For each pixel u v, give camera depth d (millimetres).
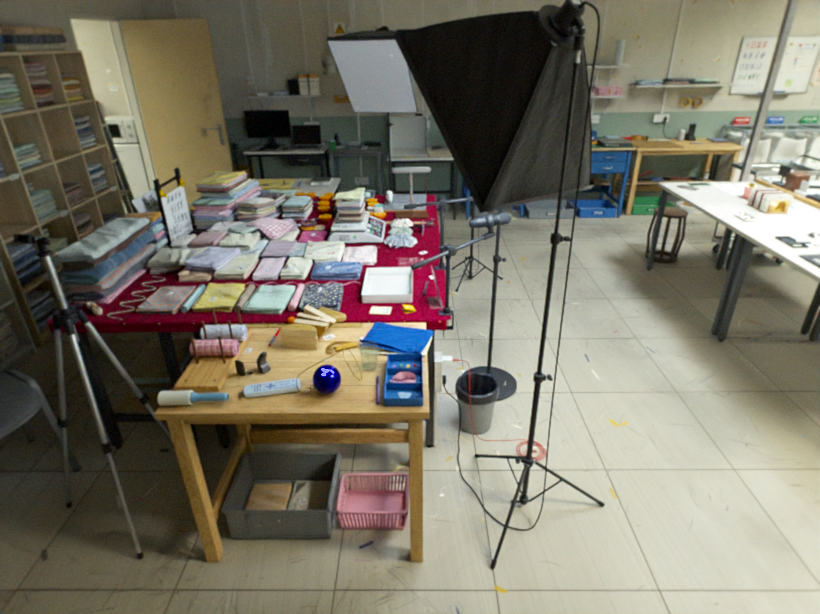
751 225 3251
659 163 6226
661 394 2964
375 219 3307
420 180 6350
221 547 2066
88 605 1899
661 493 2324
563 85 1539
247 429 2394
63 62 3996
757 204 3537
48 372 3257
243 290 2488
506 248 5060
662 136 6083
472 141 1614
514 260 4785
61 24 4265
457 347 3449
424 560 2042
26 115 3512
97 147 4163
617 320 3744
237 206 3250
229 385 1817
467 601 1892
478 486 2376
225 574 2002
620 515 2220
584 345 3449
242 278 2611
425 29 1680
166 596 1926
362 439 2426
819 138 5681
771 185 3993
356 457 2554
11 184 3377
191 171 5752
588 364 3247
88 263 2306
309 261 2728
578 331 3613
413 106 3863
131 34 5161
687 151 5611
